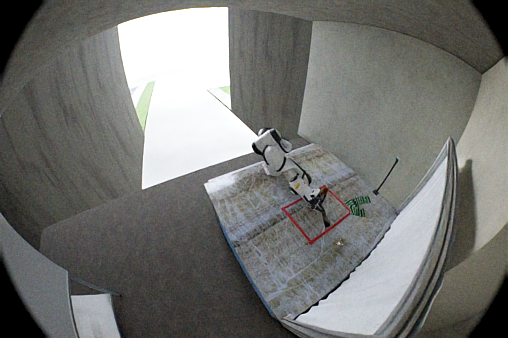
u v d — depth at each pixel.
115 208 2.019
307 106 3.134
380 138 1.980
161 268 1.489
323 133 3.016
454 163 0.381
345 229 1.136
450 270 0.197
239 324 1.120
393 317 0.118
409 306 0.109
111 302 0.855
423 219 0.480
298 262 0.965
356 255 0.963
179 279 1.429
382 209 1.254
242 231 1.142
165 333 0.908
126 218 1.922
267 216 1.244
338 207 1.299
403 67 1.258
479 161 0.315
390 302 0.222
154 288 1.286
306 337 0.299
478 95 0.433
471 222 0.220
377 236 1.057
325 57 2.262
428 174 0.856
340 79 2.218
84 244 1.413
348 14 1.183
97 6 0.336
